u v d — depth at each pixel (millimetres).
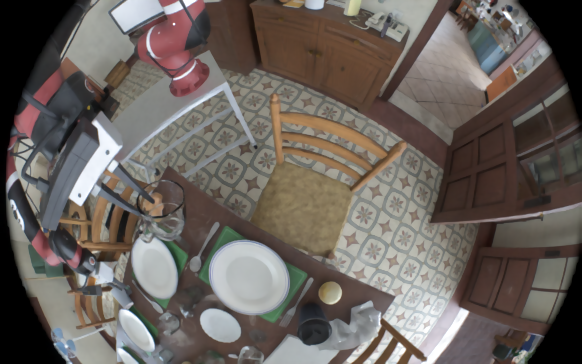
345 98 1357
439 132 1471
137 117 650
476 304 918
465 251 1260
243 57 1320
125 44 1397
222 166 1390
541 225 521
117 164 165
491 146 793
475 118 1102
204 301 520
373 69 944
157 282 514
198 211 576
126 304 440
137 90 1578
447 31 1989
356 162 676
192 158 1402
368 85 1100
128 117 653
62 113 62
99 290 249
